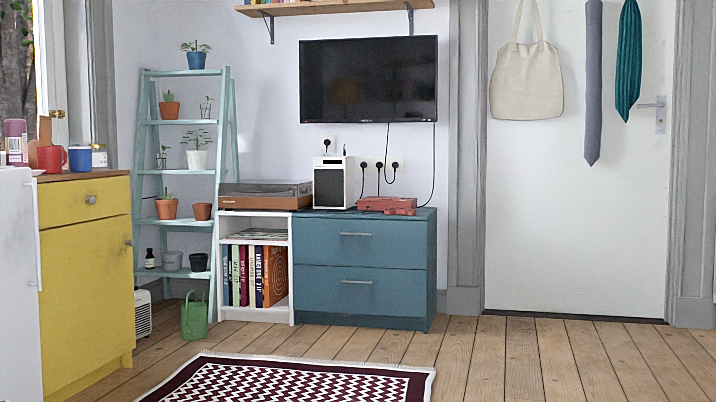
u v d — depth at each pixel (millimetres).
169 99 3432
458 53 3258
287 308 3218
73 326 2232
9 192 1870
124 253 2521
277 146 3559
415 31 3329
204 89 3631
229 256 3243
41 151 2218
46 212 2093
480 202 3326
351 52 3330
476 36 3241
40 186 2064
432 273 3209
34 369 1980
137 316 2916
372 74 3314
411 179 3401
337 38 3428
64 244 2180
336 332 3076
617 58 3151
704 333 3030
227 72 3367
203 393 2323
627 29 3131
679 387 2376
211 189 3674
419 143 3374
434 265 3290
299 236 3129
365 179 3459
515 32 3249
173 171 3341
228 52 3578
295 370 2546
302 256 3135
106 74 3181
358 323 3161
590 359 2682
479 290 3352
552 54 3223
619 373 2520
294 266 3149
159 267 3446
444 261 3398
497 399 2275
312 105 3403
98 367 2372
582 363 2635
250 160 3603
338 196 3212
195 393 2323
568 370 2556
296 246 3137
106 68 3179
